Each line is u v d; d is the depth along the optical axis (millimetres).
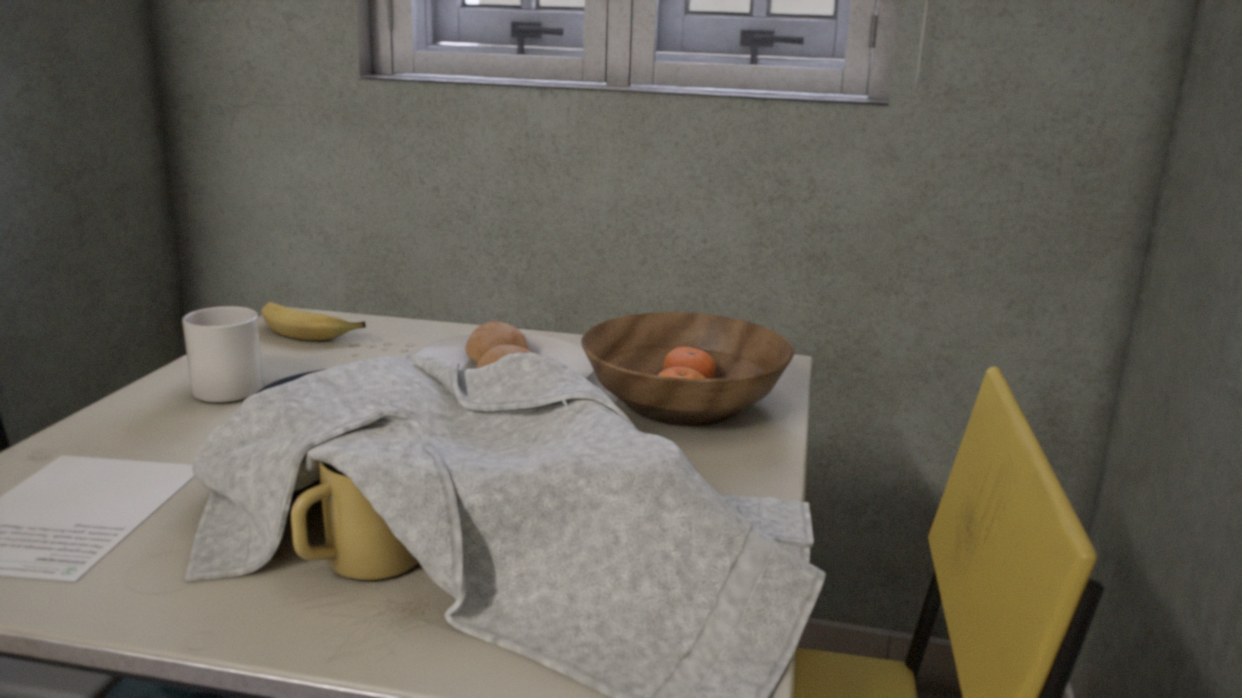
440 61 1781
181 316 1992
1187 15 1435
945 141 1564
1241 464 1106
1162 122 1485
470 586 773
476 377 1006
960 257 1613
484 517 772
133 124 1804
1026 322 1619
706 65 1675
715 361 1238
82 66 1673
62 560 812
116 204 1784
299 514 761
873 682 1155
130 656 710
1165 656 1275
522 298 1817
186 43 1820
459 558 742
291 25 1761
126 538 851
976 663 860
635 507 761
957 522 1032
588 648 716
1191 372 1290
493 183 1762
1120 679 1444
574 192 1732
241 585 789
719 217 1686
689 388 1045
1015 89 1518
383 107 1767
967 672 878
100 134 1728
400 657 708
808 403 1194
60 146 1644
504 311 1833
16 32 1536
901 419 1718
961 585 961
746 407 1110
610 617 739
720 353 1243
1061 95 1506
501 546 779
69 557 817
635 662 704
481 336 1254
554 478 775
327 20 1743
